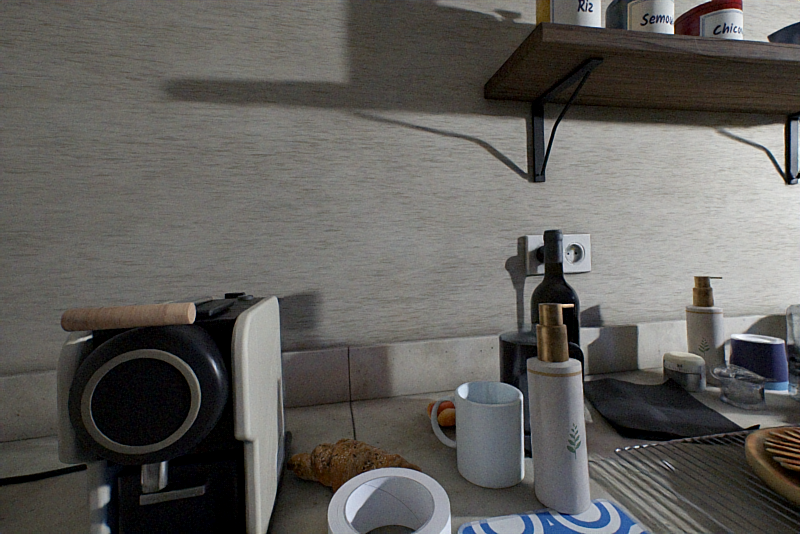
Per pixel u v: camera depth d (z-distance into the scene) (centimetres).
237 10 62.7
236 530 29.0
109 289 59.2
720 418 54.7
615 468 43.1
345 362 64.9
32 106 56.9
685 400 61.2
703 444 44.8
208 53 61.8
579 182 76.6
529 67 59.8
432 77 69.9
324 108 65.8
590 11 59.4
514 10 73.2
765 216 86.6
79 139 58.2
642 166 79.7
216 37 62.0
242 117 63.0
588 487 36.3
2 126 56.2
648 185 80.1
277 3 64.0
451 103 70.7
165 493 26.7
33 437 55.6
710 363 69.0
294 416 59.7
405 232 69.1
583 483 35.8
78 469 46.2
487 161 72.3
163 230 60.7
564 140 75.8
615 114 78.2
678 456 45.4
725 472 42.2
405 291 69.2
